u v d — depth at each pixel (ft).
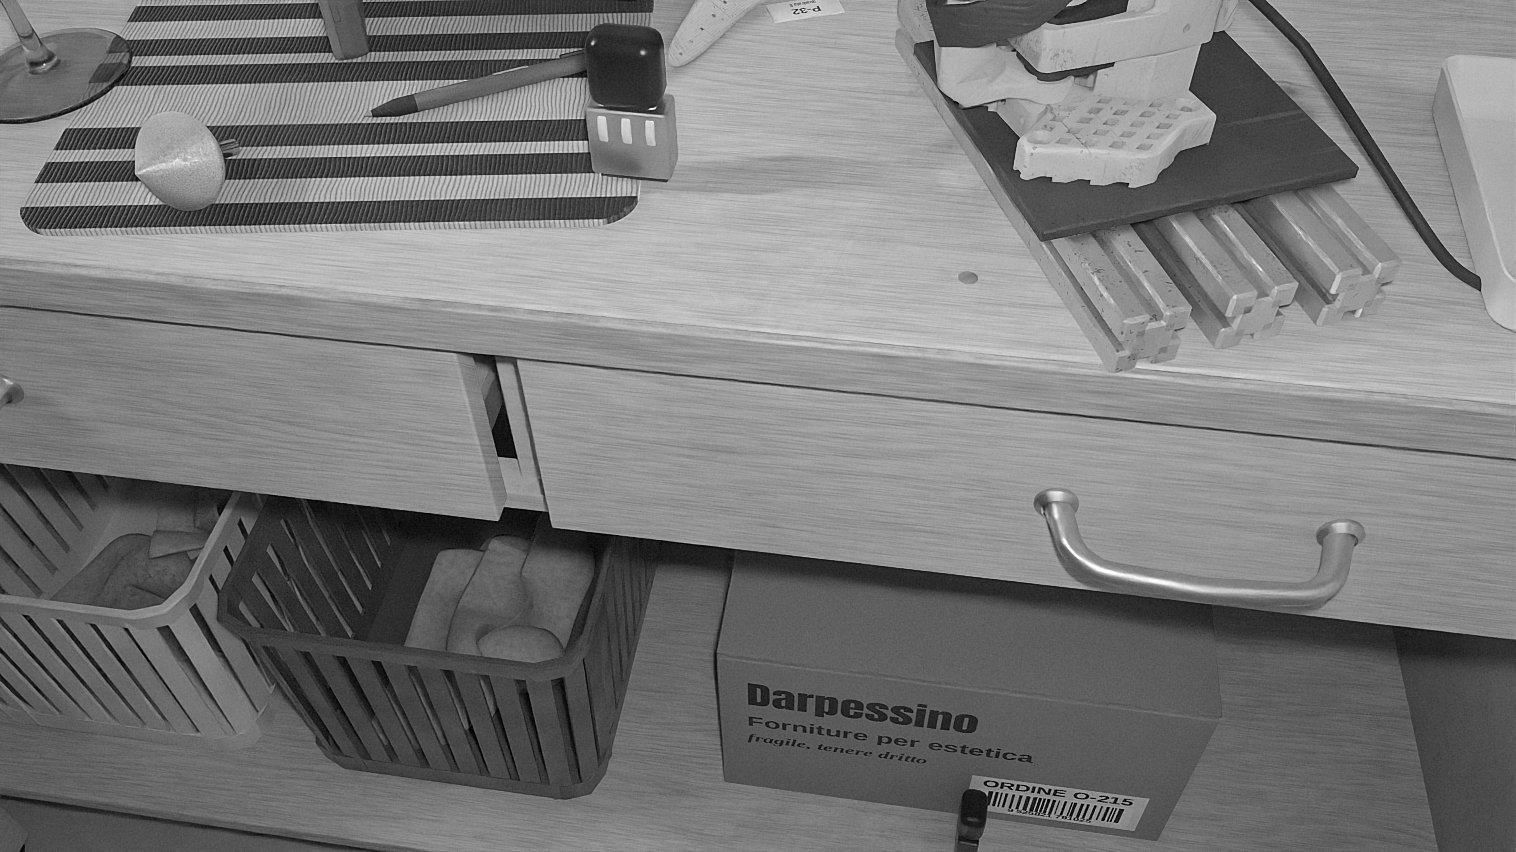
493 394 2.304
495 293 1.835
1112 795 3.506
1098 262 1.711
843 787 3.714
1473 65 2.031
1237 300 1.666
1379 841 3.657
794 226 1.924
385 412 2.075
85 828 4.425
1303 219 1.764
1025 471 1.944
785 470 2.029
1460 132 1.904
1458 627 2.063
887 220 1.930
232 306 1.883
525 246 1.903
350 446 2.158
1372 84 2.146
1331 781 3.780
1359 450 1.804
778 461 2.016
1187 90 1.846
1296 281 1.683
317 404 2.087
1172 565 2.057
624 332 1.797
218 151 1.896
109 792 3.813
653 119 1.878
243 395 2.099
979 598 3.366
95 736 3.936
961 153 2.037
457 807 3.766
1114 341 1.695
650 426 2.000
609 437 2.035
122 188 1.990
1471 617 2.039
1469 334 1.752
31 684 3.917
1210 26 1.775
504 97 2.137
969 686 3.225
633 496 2.140
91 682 3.635
